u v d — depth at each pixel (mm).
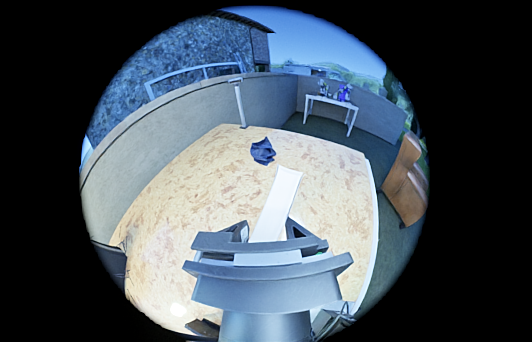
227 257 65
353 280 171
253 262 54
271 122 2083
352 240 255
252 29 3388
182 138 784
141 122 452
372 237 235
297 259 50
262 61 6045
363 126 2334
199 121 856
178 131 729
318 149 560
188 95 656
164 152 690
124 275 167
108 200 345
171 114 619
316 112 3026
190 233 344
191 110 744
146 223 374
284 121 2713
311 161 505
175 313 137
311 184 421
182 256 288
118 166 395
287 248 56
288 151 571
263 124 1845
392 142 1843
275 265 51
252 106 1397
